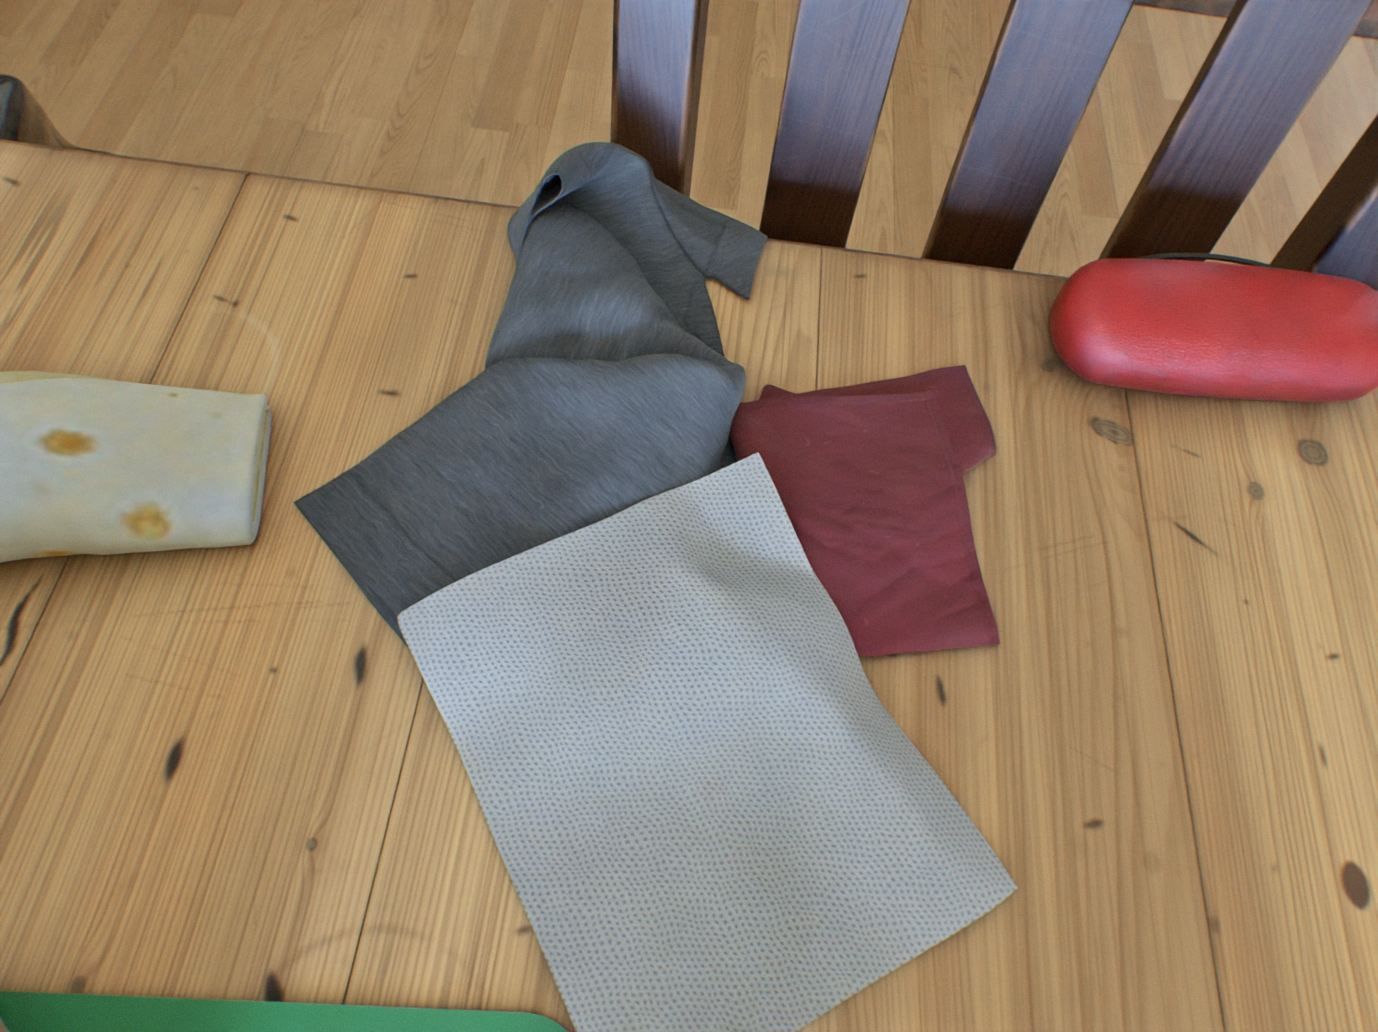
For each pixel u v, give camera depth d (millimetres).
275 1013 281
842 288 441
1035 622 367
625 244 437
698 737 321
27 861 297
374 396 390
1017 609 369
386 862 305
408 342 404
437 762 322
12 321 392
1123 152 1665
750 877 312
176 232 422
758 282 438
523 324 394
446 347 405
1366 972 316
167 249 417
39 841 300
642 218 437
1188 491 403
